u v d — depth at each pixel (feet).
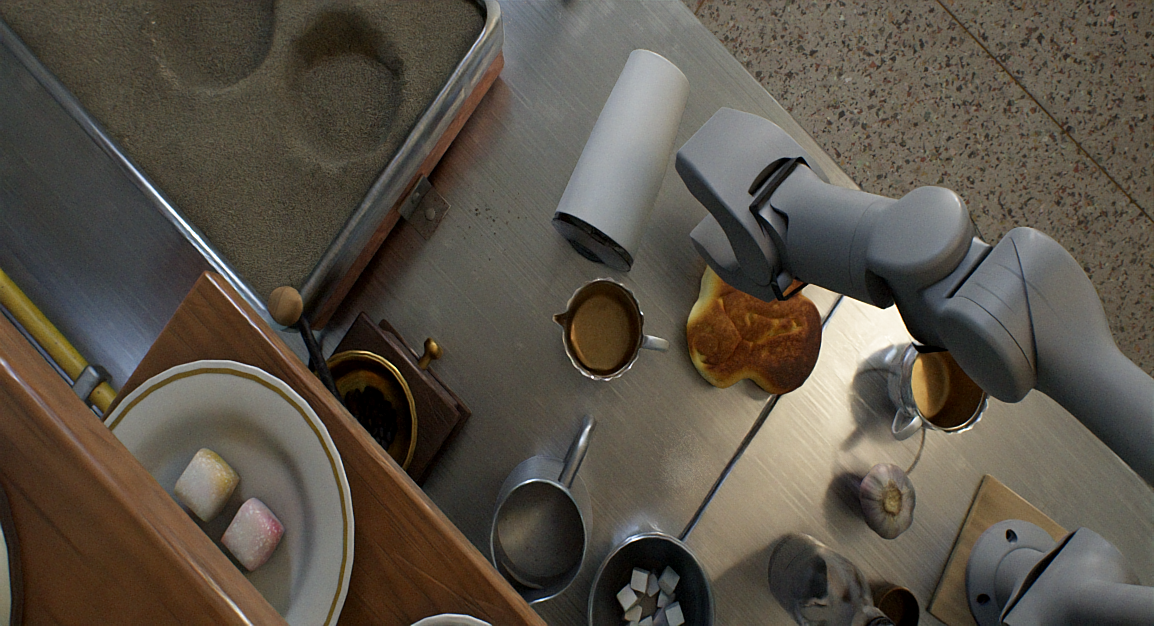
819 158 3.173
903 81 6.209
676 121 2.985
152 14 2.704
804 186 2.330
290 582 1.564
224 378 1.548
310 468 1.547
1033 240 1.805
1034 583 2.767
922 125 6.195
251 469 1.574
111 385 2.927
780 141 2.455
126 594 0.746
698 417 3.119
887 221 2.060
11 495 0.748
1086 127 6.213
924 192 2.046
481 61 2.732
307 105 2.773
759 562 3.097
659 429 3.115
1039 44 6.238
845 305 3.147
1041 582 2.723
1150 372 6.131
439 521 1.598
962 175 6.182
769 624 3.086
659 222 3.152
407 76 2.694
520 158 3.156
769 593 3.092
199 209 2.672
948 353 3.100
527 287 3.133
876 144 6.183
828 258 2.198
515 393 3.113
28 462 0.750
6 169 3.125
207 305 1.609
